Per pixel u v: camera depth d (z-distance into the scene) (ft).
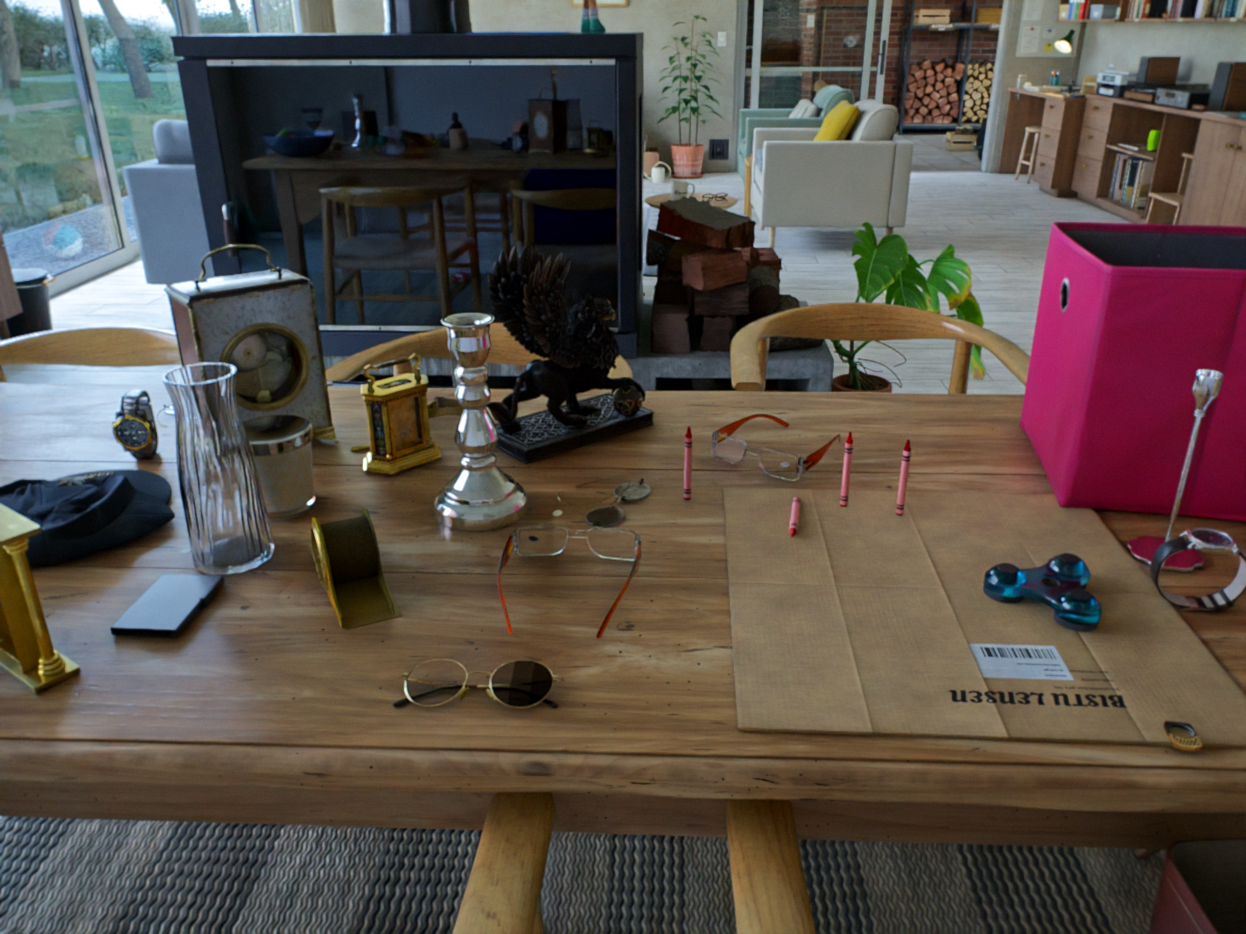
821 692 2.696
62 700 2.691
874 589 3.185
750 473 4.037
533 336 4.226
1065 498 3.705
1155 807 2.425
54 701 2.687
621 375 5.776
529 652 2.890
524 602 3.140
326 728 2.581
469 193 9.030
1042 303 4.149
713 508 3.747
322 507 3.765
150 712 2.643
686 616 3.063
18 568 2.631
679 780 2.452
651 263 10.353
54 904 5.130
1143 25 24.783
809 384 9.713
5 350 6.279
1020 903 5.108
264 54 8.579
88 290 17.100
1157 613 3.051
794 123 23.389
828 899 5.141
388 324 9.575
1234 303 3.325
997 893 5.169
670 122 29.794
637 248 9.346
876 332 7.042
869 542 3.473
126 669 2.820
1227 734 2.532
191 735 2.557
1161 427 3.528
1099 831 2.750
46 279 14.316
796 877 2.385
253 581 3.264
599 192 8.979
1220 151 18.607
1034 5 28.071
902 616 3.040
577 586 3.228
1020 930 4.963
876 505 3.739
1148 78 22.513
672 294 9.853
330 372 5.846
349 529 3.153
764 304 9.814
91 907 5.106
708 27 28.677
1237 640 2.934
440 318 9.528
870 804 2.744
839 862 5.371
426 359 9.737
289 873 5.314
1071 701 2.657
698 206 10.122
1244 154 17.823
